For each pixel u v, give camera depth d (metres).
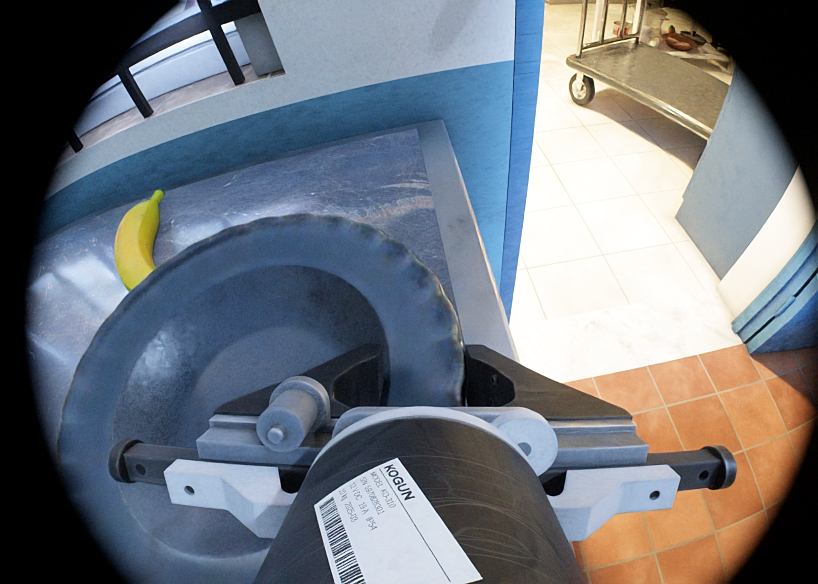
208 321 0.228
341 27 0.292
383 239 0.213
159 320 0.217
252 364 0.219
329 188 0.328
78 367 0.192
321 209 0.313
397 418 0.069
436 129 0.367
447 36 0.311
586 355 1.205
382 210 0.301
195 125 0.343
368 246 0.217
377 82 0.340
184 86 0.363
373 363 0.154
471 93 0.362
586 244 1.470
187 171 0.385
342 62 0.319
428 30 0.305
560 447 0.089
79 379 0.188
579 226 1.530
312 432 0.095
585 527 0.075
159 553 0.139
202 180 0.376
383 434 0.063
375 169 0.335
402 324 0.187
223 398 0.208
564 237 1.506
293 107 0.348
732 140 1.062
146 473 0.088
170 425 0.198
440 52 0.323
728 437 0.986
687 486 0.089
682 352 1.158
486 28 0.308
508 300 0.707
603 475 0.085
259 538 0.147
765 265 1.010
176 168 0.379
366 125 0.377
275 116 0.352
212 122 0.344
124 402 0.191
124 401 0.191
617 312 1.278
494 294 0.242
